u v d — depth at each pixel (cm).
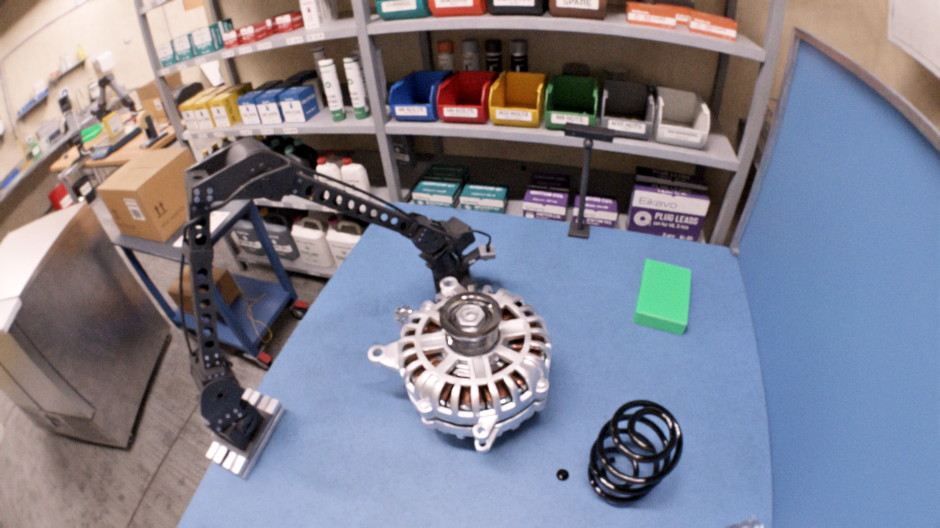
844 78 47.8
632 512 61.1
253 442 70.4
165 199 127.6
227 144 186.3
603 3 89.1
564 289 101.6
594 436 73.0
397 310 97.3
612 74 130.1
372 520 63.7
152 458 137.1
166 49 133.5
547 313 96.4
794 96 70.0
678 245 110.6
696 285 98.8
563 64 136.9
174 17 423.3
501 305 73.4
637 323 91.5
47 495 107.9
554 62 147.9
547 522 61.9
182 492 127.3
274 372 88.4
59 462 125.2
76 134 171.8
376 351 74.0
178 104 186.2
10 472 106.2
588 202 141.0
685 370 81.1
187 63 133.0
